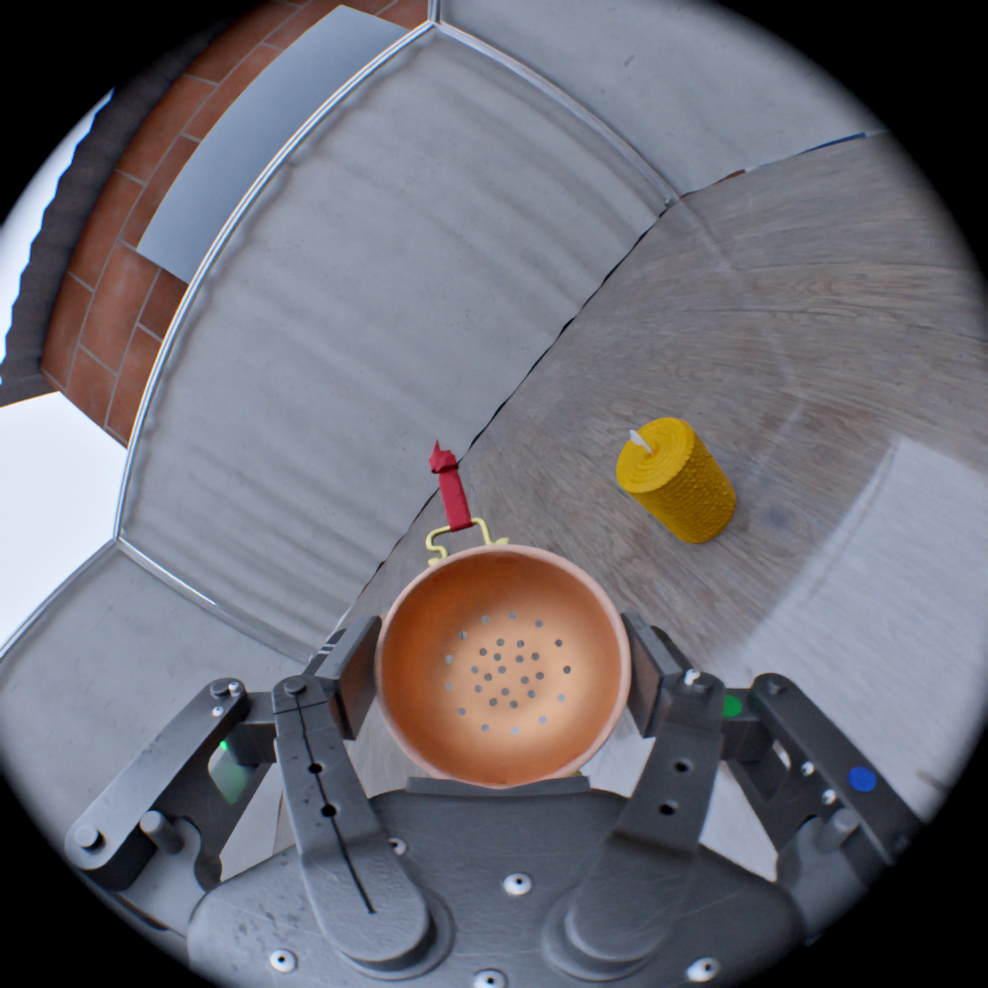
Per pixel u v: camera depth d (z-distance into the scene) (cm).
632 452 21.0
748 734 5.9
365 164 50.9
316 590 87.8
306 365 67.1
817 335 18.4
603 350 48.9
